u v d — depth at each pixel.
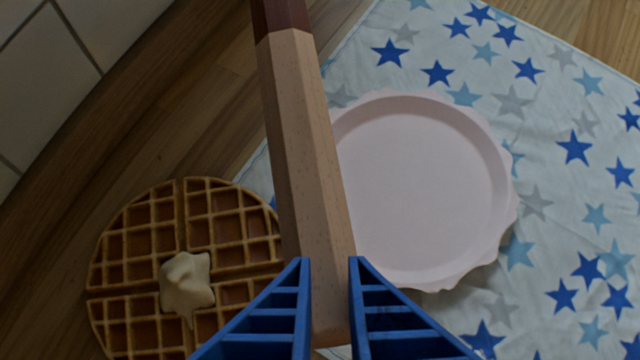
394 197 0.403
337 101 0.447
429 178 0.407
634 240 0.370
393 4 0.490
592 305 0.353
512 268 0.373
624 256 0.365
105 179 0.437
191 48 0.475
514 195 0.382
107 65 0.404
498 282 0.370
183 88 0.469
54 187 0.399
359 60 0.464
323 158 0.147
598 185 0.393
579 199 0.390
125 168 0.440
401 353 0.095
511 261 0.375
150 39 0.422
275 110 0.153
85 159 0.419
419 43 0.467
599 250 0.370
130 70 0.415
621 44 0.453
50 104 0.368
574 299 0.357
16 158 0.360
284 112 0.151
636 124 0.413
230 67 0.474
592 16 0.470
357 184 0.411
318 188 0.142
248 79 0.466
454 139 0.420
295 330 0.097
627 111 0.419
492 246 0.367
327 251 0.136
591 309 0.352
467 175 0.405
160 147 0.445
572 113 0.422
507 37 0.463
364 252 0.387
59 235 0.418
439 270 0.373
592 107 0.423
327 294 0.132
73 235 0.417
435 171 0.409
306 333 0.101
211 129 0.448
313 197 0.141
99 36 0.378
